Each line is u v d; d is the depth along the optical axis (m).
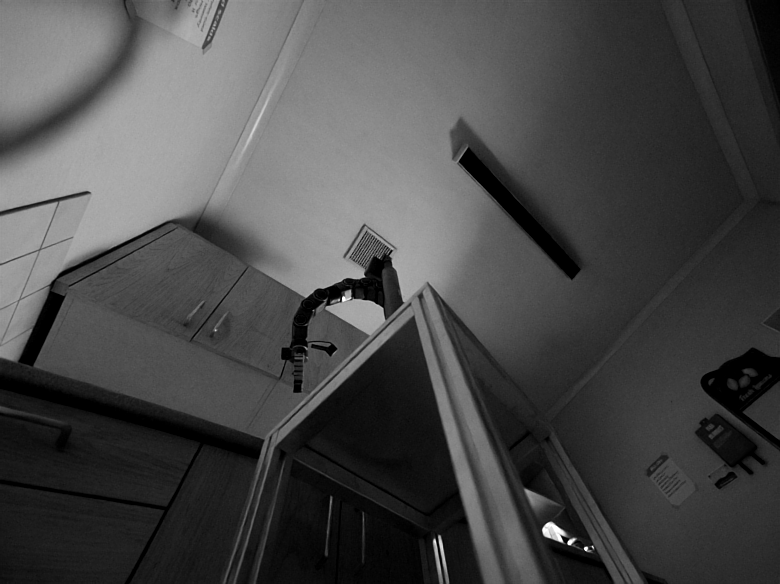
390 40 1.829
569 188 2.471
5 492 0.453
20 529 0.439
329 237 2.208
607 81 2.202
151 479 0.557
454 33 1.885
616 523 2.620
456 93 2.017
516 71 2.044
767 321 2.452
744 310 2.597
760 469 2.143
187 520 0.549
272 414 1.356
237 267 1.607
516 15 1.920
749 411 2.306
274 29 1.487
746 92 2.207
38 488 0.477
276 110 1.843
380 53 1.843
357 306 2.476
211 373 1.214
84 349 1.079
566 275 2.698
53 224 0.850
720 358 2.574
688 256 3.054
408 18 1.807
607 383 3.210
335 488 0.641
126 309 1.051
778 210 2.741
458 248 2.469
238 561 0.420
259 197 2.007
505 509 0.236
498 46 1.964
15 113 0.624
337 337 1.773
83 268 1.060
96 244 1.091
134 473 0.549
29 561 0.426
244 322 1.363
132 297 1.096
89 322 1.047
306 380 1.367
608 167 2.473
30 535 0.440
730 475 2.233
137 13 0.751
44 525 0.453
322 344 1.631
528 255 2.639
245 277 1.593
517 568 0.208
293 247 2.180
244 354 1.238
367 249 2.294
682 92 2.361
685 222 2.873
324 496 0.745
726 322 2.653
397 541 0.791
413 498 0.771
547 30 1.990
